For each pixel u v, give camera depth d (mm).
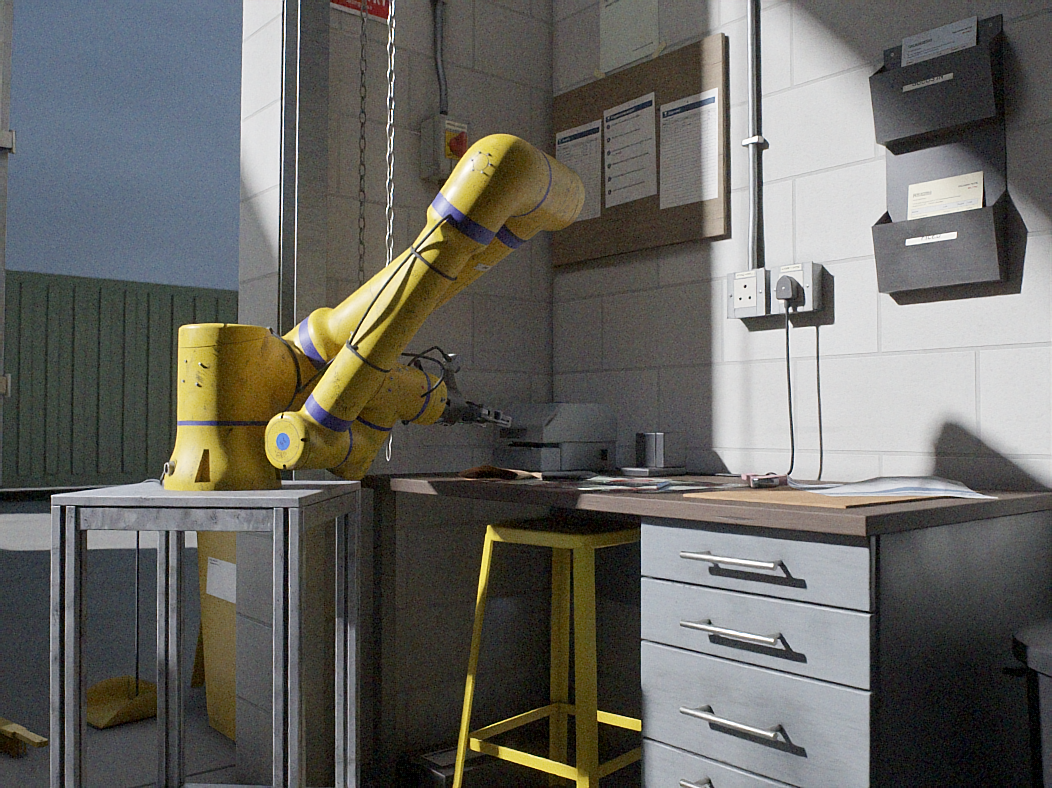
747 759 1400
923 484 1587
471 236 1499
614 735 2476
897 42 1906
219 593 2566
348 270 2278
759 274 2103
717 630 1393
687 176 2300
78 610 1489
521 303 2623
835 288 2007
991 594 1483
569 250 2618
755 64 2161
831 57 2022
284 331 2136
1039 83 1693
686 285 2321
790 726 1345
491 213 1489
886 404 1913
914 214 1863
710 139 2248
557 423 2250
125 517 1480
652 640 1549
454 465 2466
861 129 1966
